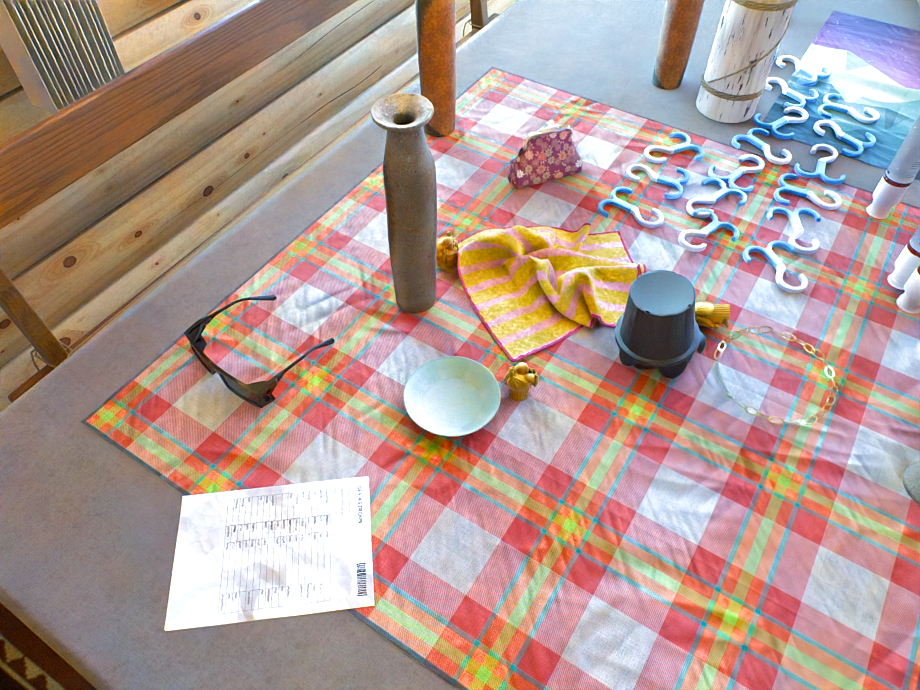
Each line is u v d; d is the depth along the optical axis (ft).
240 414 2.807
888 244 3.406
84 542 2.474
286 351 3.010
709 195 3.649
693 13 3.914
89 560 2.432
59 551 2.452
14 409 2.802
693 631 2.266
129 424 2.781
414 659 2.221
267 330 3.086
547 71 4.435
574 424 2.767
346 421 2.783
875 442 2.706
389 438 2.732
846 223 3.504
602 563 2.411
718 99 3.980
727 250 3.387
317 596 2.345
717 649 2.231
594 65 4.476
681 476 2.619
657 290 2.736
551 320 3.100
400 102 2.496
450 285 3.251
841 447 2.693
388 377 2.919
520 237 3.268
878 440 2.712
